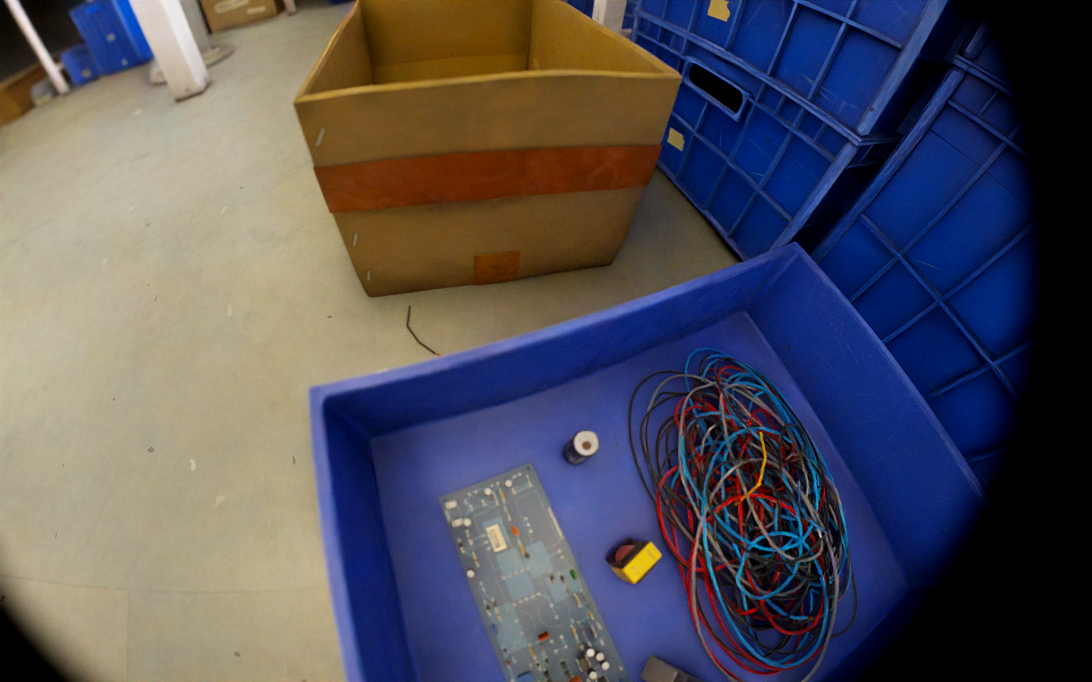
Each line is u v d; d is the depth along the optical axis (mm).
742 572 184
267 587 211
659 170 545
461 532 241
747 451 239
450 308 388
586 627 188
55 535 203
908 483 169
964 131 147
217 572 213
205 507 248
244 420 306
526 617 197
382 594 186
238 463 278
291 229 479
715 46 354
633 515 242
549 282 406
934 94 160
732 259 417
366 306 393
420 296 400
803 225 314
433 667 177
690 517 227
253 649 177
